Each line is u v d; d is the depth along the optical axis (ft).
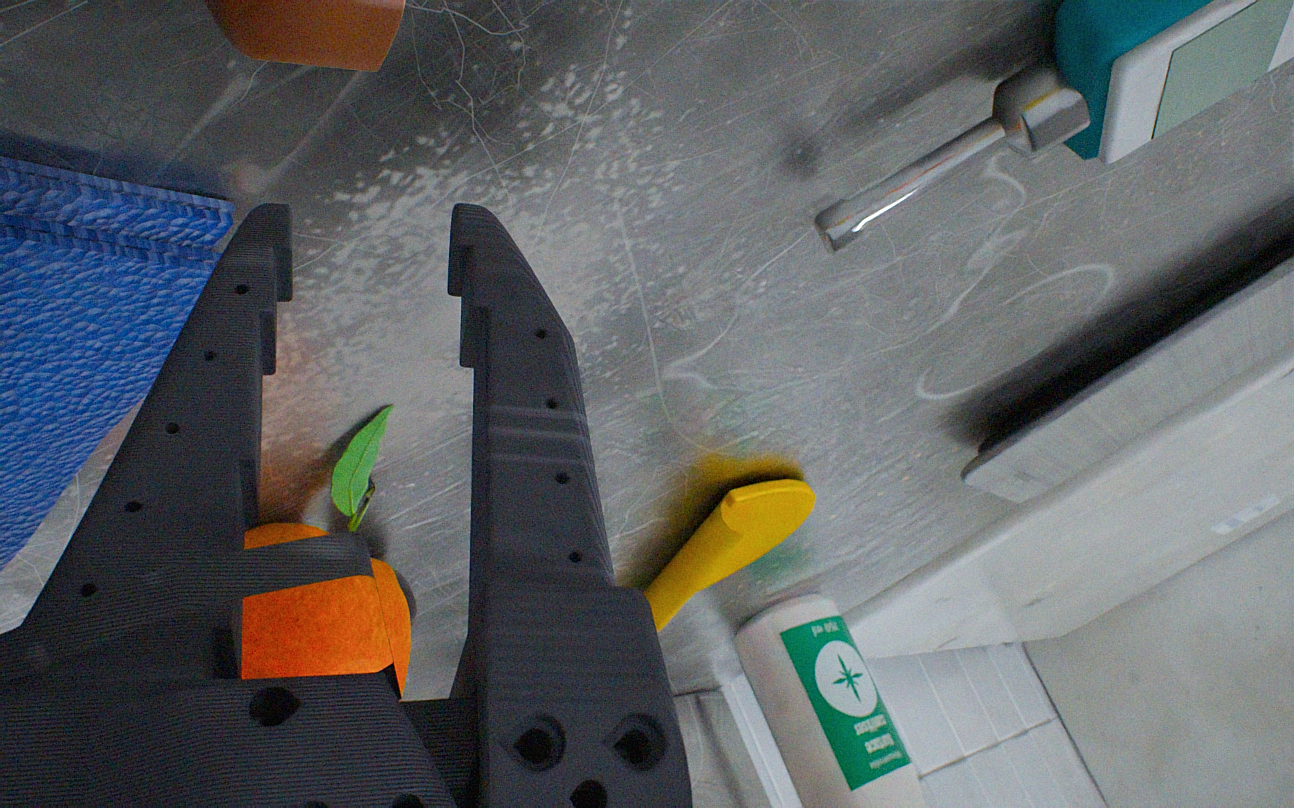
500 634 0.400
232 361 0.472
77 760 0.370
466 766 0.393
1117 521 3.753
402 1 0.590
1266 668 6.583
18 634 0.376
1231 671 6.660
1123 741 6.877
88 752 0.371
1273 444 3.856
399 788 0.363
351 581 1.092
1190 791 6.688
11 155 0.651
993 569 3.436
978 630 4.656
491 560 0.452
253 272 0.497
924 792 4.471
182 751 0.359
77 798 0.365
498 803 0.368
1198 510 4.522
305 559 0.392
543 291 0.529
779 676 2.539
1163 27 0.953
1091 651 7.011
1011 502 2.832
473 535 0.505
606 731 0.386
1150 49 0.955
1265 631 6.605
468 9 0.710
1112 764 6.890
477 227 0.540
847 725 2.515
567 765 0.378
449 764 0.392
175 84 0.660
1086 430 2.204
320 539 0.397
